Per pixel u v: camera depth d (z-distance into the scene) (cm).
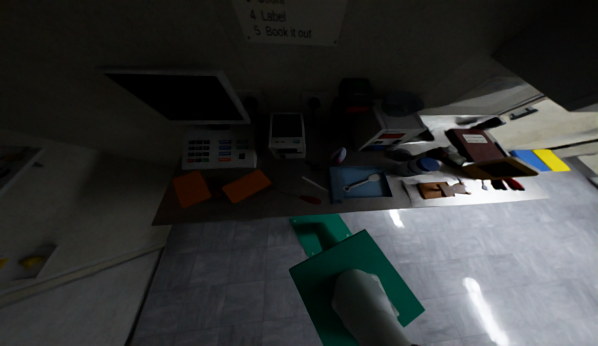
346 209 40.0
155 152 79.6
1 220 48.2
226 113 35.8
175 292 91.3
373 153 50.3
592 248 122.5
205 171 42.7
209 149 42.0
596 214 138.6
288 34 25.0
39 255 53.1
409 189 44.3
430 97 44.9
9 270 48.9
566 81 22.7
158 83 27.0
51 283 56.3
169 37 24.8
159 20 22.4
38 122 46.6
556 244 122.1
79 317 63.1
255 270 99.5
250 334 84.6
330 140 51.8
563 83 23.0
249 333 84.8
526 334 92.8
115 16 21.6
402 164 44.4
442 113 54.9
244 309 89.6
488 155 51.2
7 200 49.4
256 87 37.0
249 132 44.3
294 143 36.0
